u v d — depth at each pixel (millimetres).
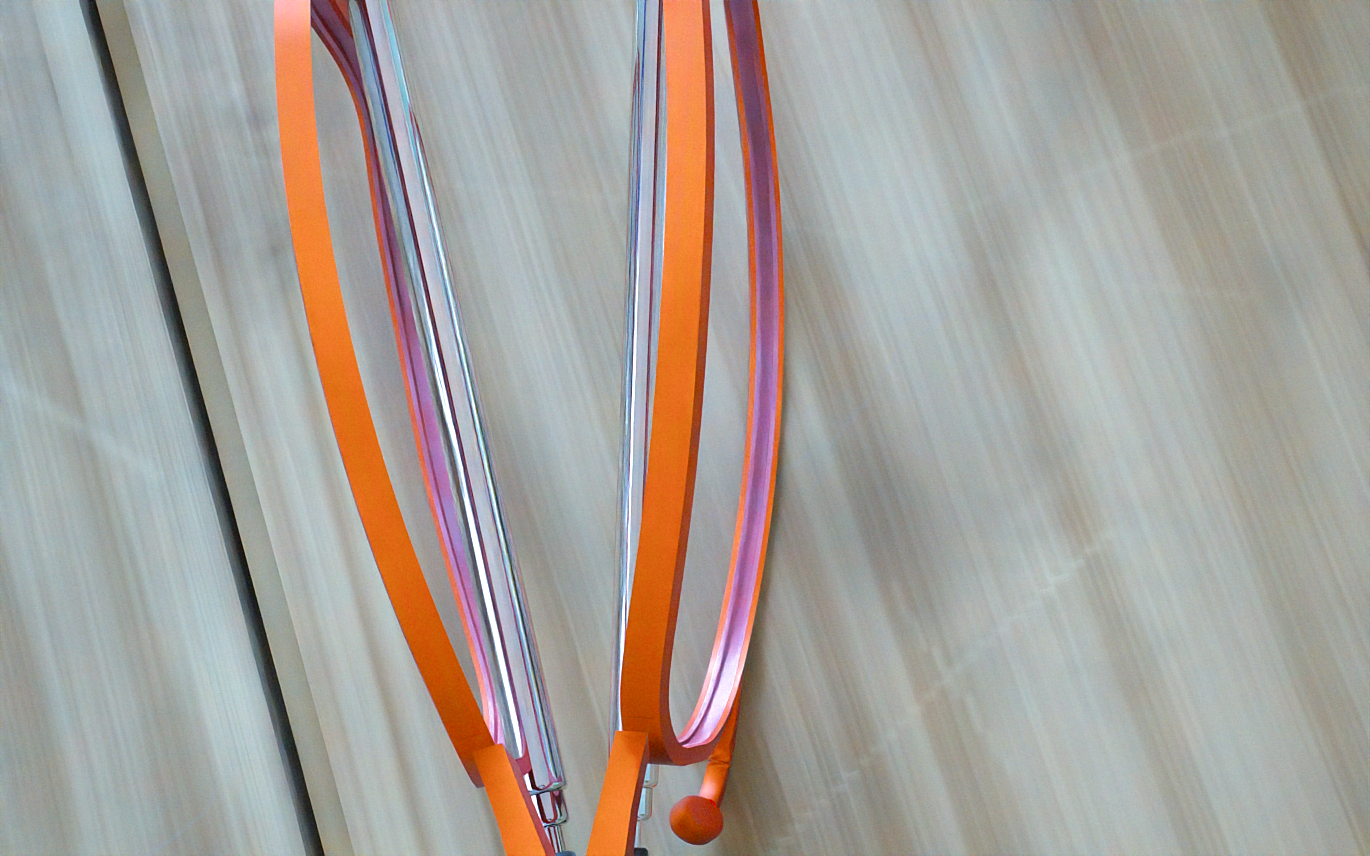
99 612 176
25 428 180
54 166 185
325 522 175
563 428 173
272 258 180
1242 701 162
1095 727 163
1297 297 167
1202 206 170
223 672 174
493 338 176
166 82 185
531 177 178
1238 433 166
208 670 174
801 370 172
